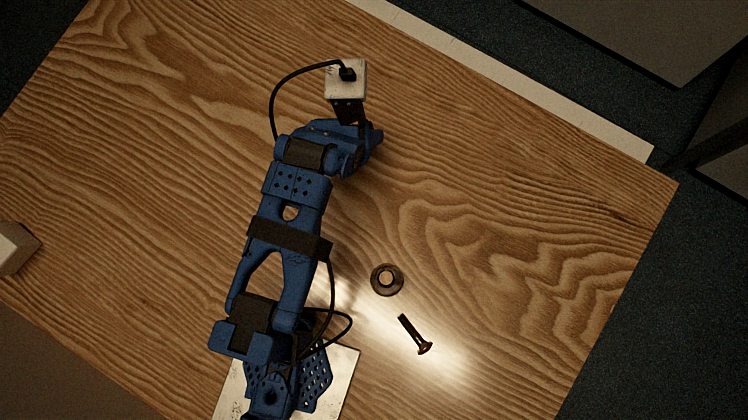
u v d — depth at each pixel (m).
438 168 0.693
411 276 0.669
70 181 0.707
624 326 1.405
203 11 0.746
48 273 0.686
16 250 0.630
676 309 1.408
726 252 1.431
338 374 0.638
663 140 1.493
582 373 1.388
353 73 0.446
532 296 0.659
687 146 1.487
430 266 0.670
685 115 1.504
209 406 0.649
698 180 1.469
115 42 0.742
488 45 1.562
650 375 1.381
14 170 0.713
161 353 0.662
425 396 0.642
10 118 0.727
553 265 0.665
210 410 0.648
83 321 0.673
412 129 0.704
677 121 1.501
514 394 0.639
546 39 1.559
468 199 0.684
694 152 1.299
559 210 0.678
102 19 0.749
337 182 0.694
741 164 1.247
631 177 0.682
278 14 0.741
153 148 0.711
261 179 0.698
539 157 0.691
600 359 1.392
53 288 0.682
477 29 1.572
